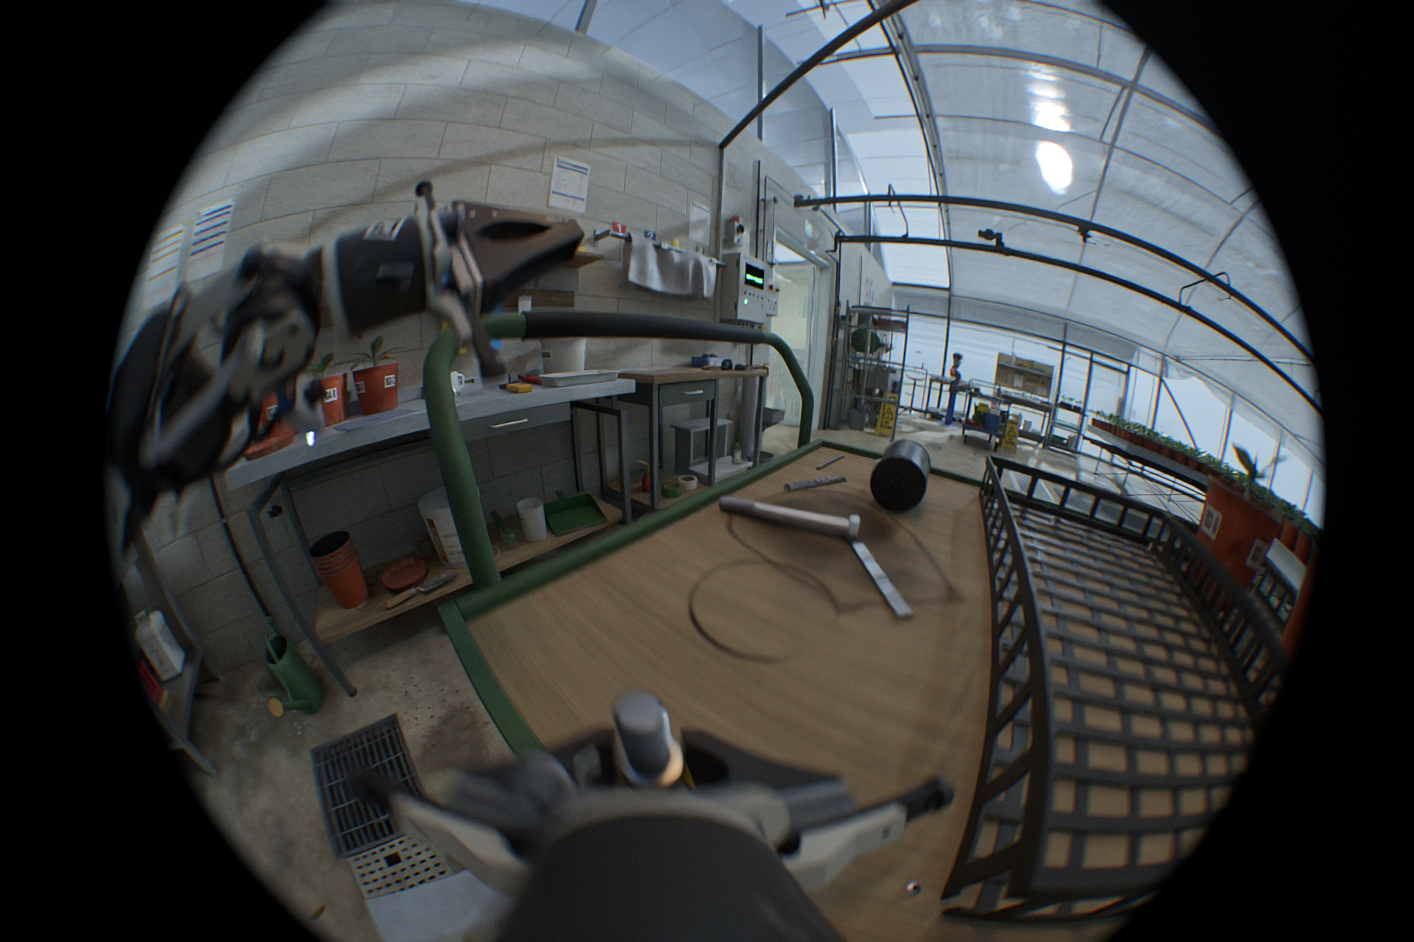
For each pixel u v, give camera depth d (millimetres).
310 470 705
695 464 2403
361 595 751
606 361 1751
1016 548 208
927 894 51
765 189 2281
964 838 70
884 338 6218
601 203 1387
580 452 1776
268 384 65
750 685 184
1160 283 1132
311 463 706
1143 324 2236
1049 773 51
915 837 82
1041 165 1007
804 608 252
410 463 1072
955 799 94
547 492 1668
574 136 1097
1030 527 359
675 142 1541
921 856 71
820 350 4120
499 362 132
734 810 50
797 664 200
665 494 1810
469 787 52
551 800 50
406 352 949
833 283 3867
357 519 903
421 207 118
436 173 732
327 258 65
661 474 2135
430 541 1082
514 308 1267
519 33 521
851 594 266
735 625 234
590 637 213
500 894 136
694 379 1611
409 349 956
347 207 509
